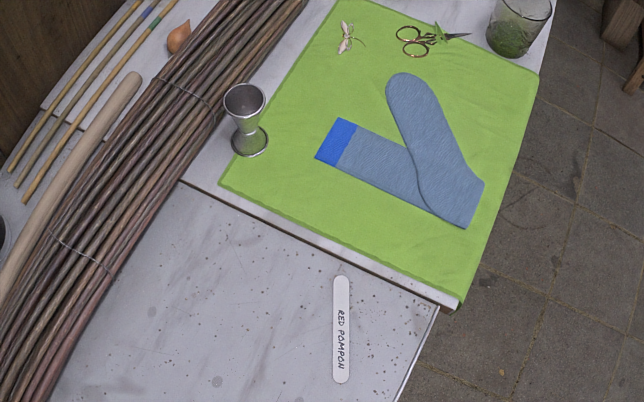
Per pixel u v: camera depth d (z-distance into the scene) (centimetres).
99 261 51.4
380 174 63.8
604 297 156.1
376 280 59.8
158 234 60.8
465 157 65.5
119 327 56.3
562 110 183.8
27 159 63.9
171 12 73.3
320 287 59.2
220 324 57.1
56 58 65.5
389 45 71.9
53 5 59.0
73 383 53.3
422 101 68.2
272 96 67.9
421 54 71.6
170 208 62.1
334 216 61.8
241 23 61.3
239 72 61.5
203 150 64.6
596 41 200.3
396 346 56.9
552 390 144.1
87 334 55.7
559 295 156.2
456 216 61.6
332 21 73.2
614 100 188.0
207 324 57.0
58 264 49.3
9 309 47.4
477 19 75.1
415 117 67.1
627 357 147.7
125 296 57.7
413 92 68.6
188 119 57.3
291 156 64.6
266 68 69.7
